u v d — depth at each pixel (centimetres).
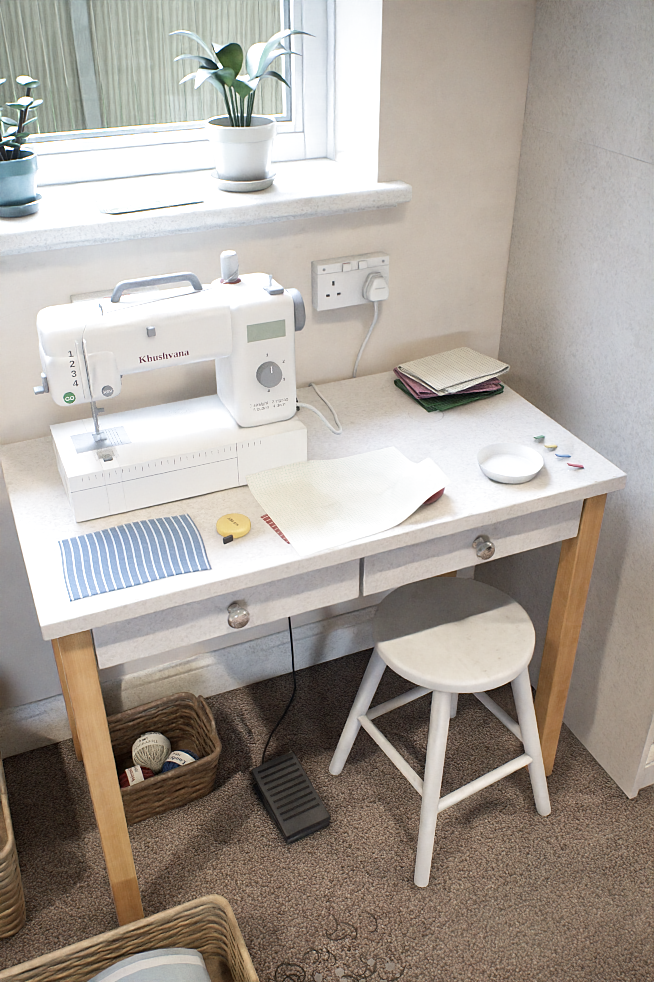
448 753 195.1
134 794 173.9
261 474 145.7
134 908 157.3
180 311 131.6
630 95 142.7
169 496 141.2
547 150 164.7
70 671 125.6
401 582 143.6
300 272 166.9
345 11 161.0
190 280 135.9
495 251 181.6
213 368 169.6
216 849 175.2
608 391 163.5
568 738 198.6
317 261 165.9
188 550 131.2
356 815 181.7
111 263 152.1
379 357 183.3
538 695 179.6
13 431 160.1
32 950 158.1
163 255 155.0
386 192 160.7
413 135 162.2
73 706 129.0
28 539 134.0
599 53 147.1
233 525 134.2
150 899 166.3
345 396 173.3
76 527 136.6
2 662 183.9
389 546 135.5
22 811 182.7
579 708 195.2
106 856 147.7
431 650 157.5
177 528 135.9
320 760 193.6
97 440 139.1
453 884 168.7
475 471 150.0
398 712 205.2
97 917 163.3
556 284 170.8
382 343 181.9
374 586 141.6
